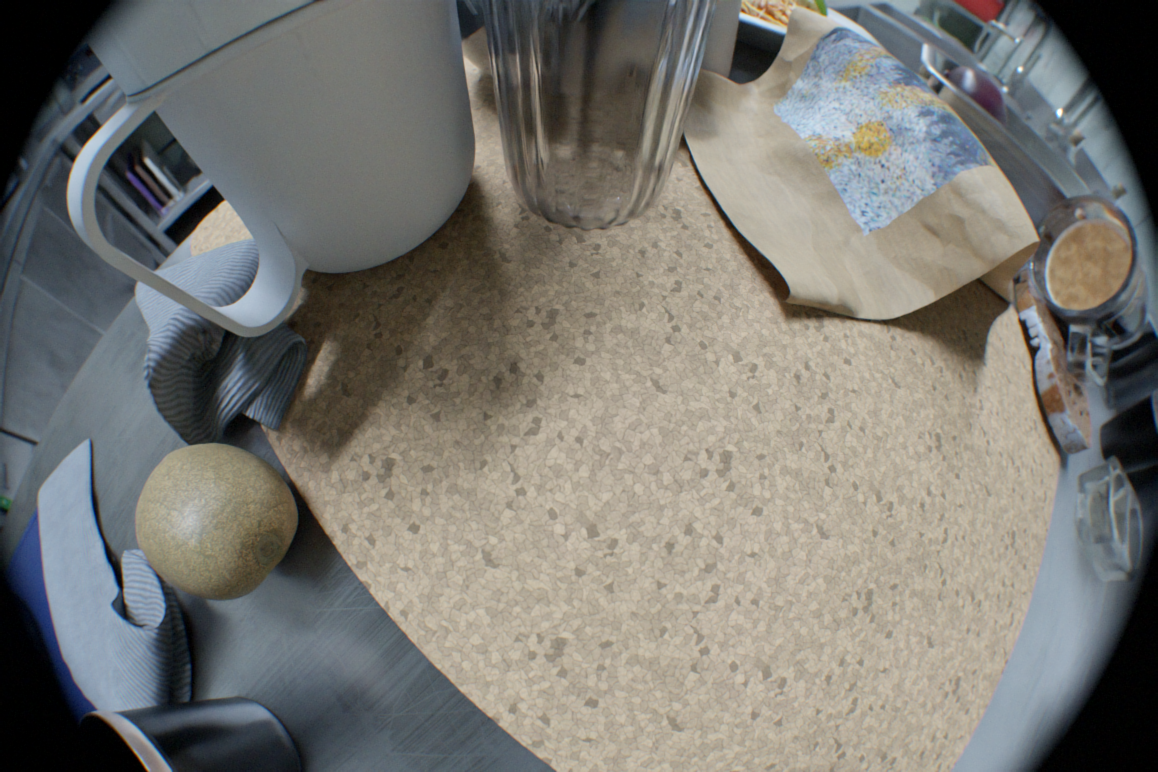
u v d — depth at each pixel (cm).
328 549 10.0
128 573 7.8
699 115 16.9
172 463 7.0
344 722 8.0
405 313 12.6
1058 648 7.6
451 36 7.9
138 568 8.0
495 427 11.3
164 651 6.7
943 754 6.7
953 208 9.9
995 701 7.3
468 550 10.0
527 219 14.3
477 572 9.8
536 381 11.9
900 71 10.7
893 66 10.9
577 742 8.0
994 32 76.5
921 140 10.3
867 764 7.1
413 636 9.0
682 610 9.5
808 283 12.3
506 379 11.8
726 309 13.0
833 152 13.4
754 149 16.2
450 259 13.5
